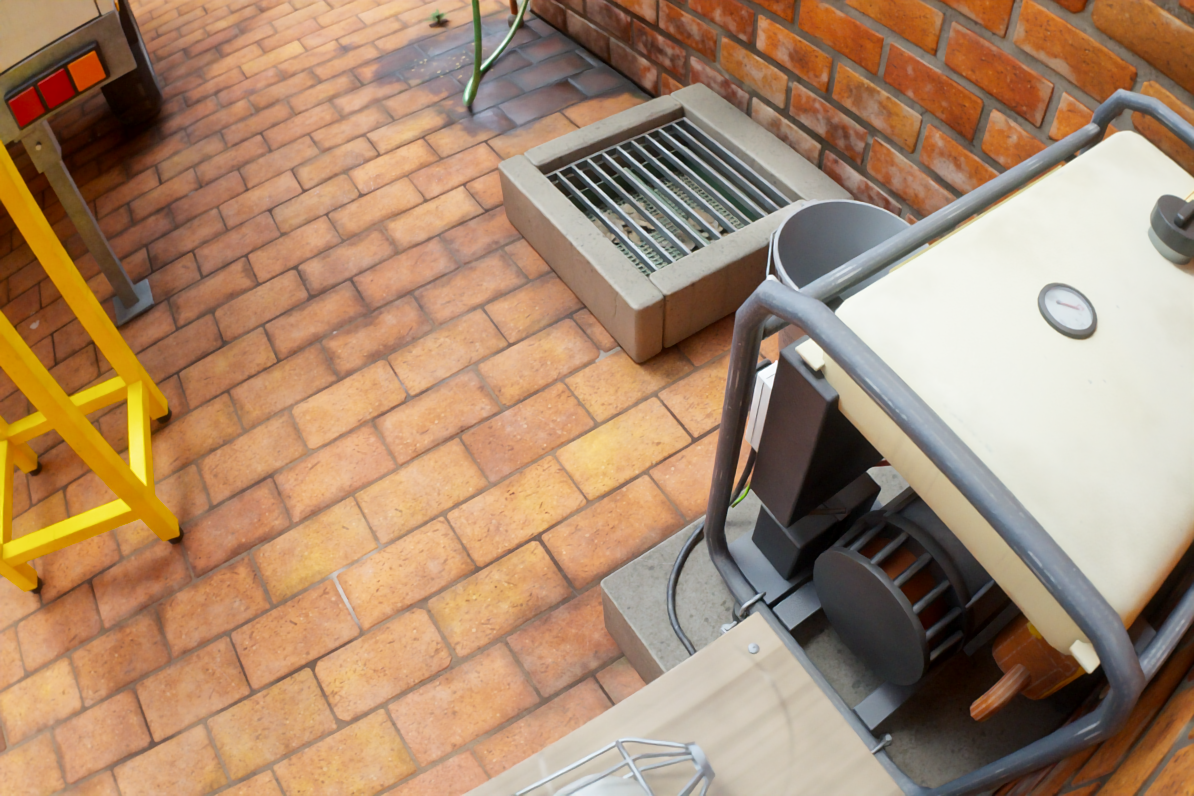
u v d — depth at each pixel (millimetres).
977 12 983
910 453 573
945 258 611
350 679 1130
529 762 482
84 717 1079
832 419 654
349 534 1276
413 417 1404
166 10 2639
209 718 1091
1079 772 610
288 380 1471
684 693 504
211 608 1202
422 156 1844
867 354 517
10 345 827
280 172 1861
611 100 1933
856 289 1417
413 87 2039
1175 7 686
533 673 1128
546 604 1192
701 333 1479
